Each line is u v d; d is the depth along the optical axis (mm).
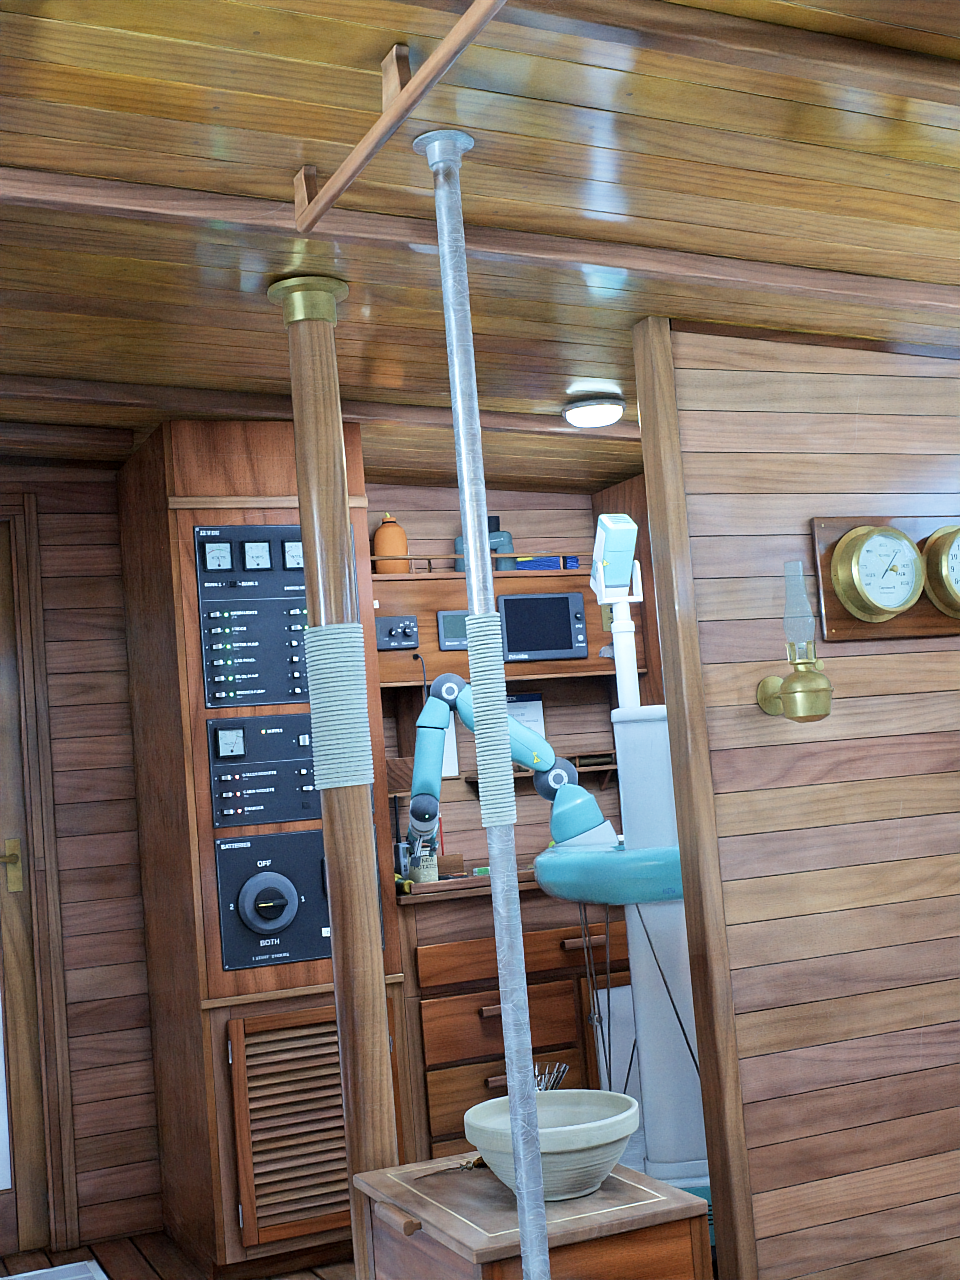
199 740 3716
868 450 3389
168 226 2609
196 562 3757
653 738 3536
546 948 3996
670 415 3181
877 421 3408
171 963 3920
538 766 3741
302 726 3818
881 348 3424
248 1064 3659
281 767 3786
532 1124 2183
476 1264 2219
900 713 3347
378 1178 2660
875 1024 3234
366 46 2016
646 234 2725
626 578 3843
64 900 4149
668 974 3477
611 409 3835
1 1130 4058
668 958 3480
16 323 3091
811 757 3242
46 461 4247
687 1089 3456
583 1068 4023
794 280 2910
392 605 4343
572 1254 2289
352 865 2804
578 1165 2395
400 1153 3782
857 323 3291
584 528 4904
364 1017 2782
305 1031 3726
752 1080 3102
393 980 3833
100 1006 4156
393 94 2019
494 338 3306
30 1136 4075
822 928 3208
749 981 3124
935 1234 3237
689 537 3171
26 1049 4094
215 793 3714
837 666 3294
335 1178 3713
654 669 4603
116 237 2650
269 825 3761
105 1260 3928
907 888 3304
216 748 3727
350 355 3392
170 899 3899
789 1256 3092
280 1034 3702
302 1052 3718
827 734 3265
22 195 2351
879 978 3250
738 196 2568
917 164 2461
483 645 2230
